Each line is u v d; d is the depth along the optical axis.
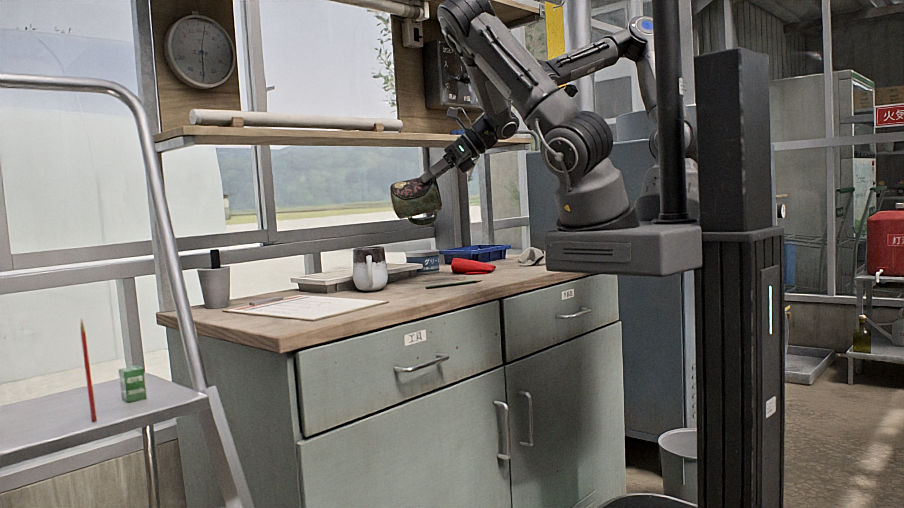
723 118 1.147
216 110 1.333
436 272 1.820
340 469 1.168
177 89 1.410
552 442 1.675
